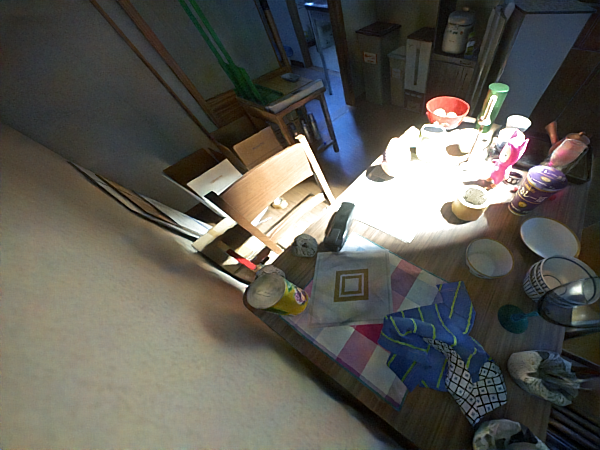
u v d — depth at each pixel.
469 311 0.394
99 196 0.639
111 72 0.926
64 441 0.097
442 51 1.742
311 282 0.437
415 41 1.722
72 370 0.128
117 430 0.114
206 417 0.156
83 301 0.188
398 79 2.069
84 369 0.133
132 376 0.149
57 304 0.167
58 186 0.468
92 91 0.908
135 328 0.197
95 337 0.160
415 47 1.755
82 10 0.806
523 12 0.993
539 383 0.269
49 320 0.149
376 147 1.906
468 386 0.321
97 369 0.138
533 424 0.313
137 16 0.895
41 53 0.780
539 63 1.171
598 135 1.577
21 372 0.111
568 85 1.453
